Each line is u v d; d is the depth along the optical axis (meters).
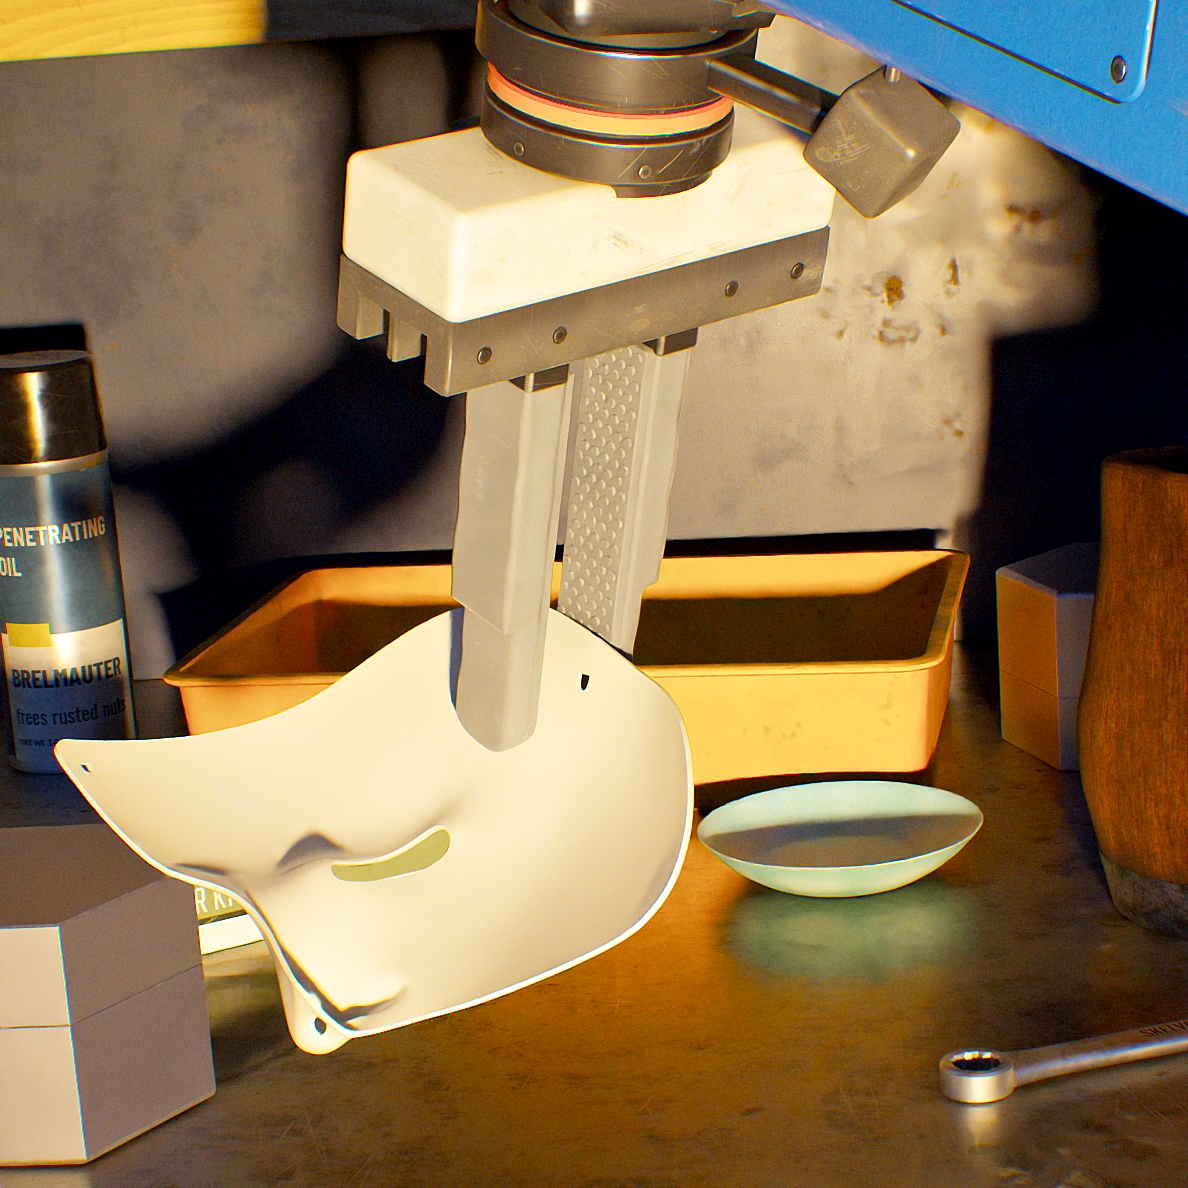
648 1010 1.015
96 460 1.372
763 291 0.736
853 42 0.514
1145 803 1.032
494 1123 0.925
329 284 1.506
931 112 0.641
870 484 1.505
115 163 1.501
